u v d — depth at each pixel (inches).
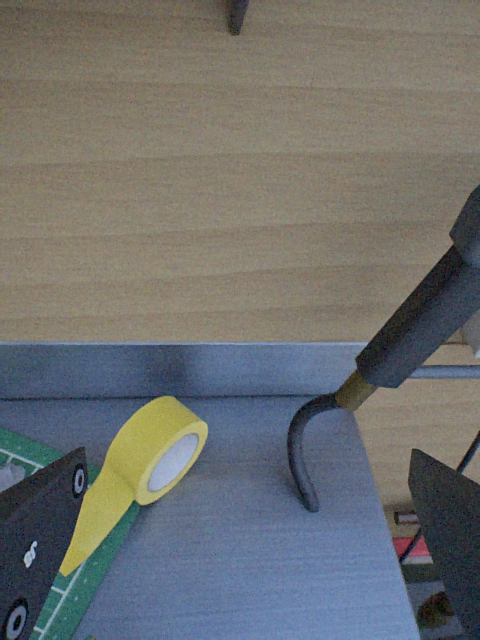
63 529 4.27
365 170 12.49
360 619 14.13
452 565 3.94
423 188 13.02
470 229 9.57
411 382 19.35
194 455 16.42
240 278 14.73
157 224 13.12
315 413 15.49
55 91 10.51
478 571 3.59
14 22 9.54
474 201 9.45
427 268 15.08
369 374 12.85
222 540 15.32
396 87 11.06
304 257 14.36
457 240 10.01
